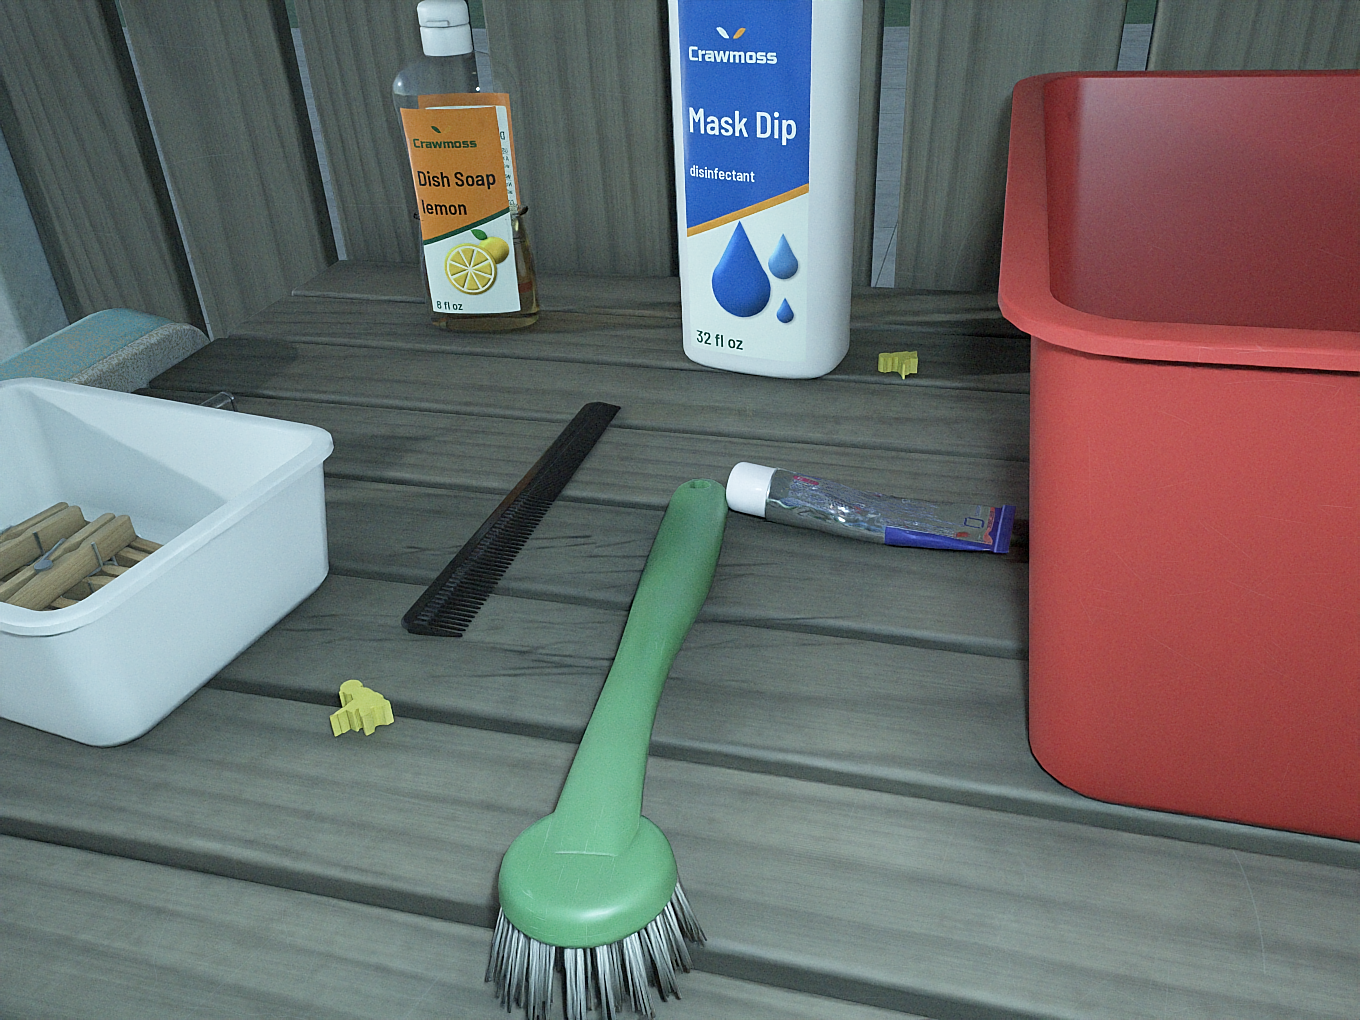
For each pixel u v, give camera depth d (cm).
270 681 38.3
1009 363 58.0
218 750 35.3
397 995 27.6
